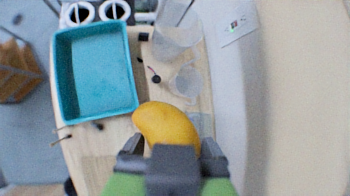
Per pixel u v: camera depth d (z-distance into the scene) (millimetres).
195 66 503
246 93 304
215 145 135
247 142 315
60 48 323
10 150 814
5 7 702
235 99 346
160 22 1009
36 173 920
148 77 450
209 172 88
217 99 431
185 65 495
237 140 354
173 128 141
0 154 757
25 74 682
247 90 299
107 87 402
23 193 729
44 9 905
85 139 382
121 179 75
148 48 447
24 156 878
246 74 294
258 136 278
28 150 901
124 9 420
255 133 287
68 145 361
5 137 796
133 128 437
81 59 369
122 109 382
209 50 430
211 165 96
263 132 263
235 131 360
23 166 865
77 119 331
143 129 144
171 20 747
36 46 916
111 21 347
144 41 441
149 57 449
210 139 147
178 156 76
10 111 828
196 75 506
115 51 406
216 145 135
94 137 393
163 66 467
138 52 436
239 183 349
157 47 457
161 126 140
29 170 890
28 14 838
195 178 59
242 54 295
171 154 77
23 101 889
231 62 339
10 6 729
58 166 1019
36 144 939
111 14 405
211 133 453
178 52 484
